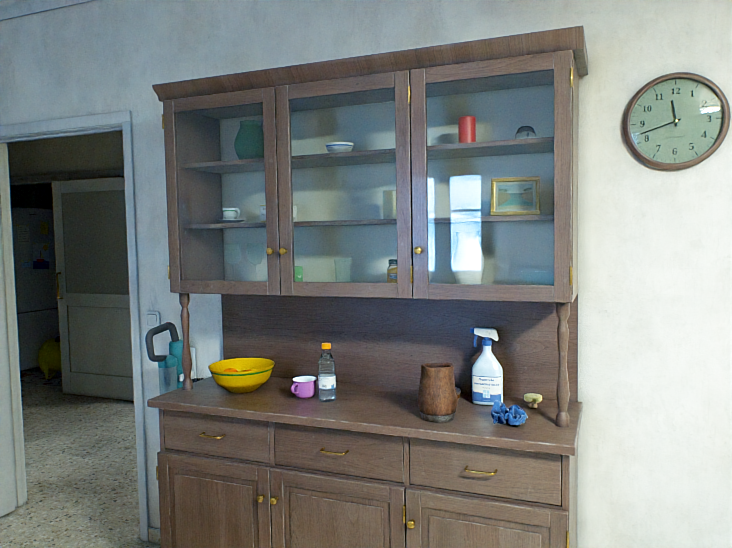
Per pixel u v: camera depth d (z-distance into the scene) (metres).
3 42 3.128
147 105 2.807
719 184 1.962
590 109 2.093
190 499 2.264
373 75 1.997
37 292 6.888
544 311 2.169
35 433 4.655
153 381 2.901
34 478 3.779
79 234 5.637
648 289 2.062
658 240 2.040
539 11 2.135
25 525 3.159
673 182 2.012
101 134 5.505
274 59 2.542
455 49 1.879
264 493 2.135
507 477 1.828
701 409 2.025
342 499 2.029
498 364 2.120
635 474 2.116
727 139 1.945
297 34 2.494
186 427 2.273
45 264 6.981
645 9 2.009
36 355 6.881
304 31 2.482
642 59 2.022
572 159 1.821
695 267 2.004
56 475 3.820
